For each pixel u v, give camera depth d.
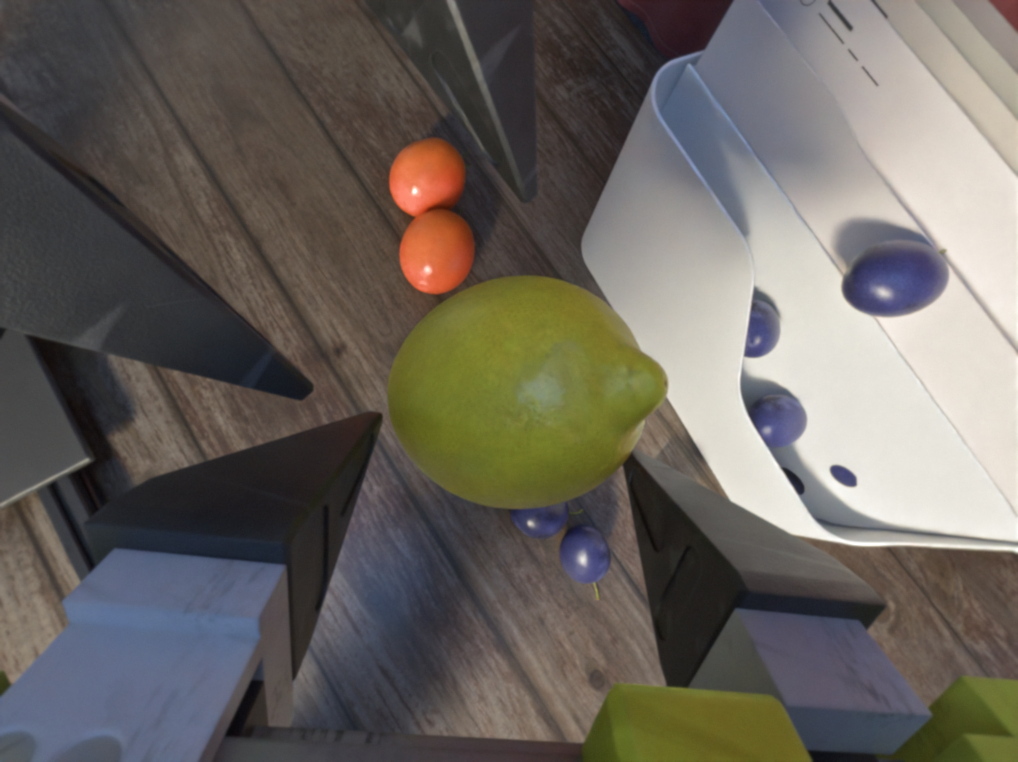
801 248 0.259
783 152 0.248
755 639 0.066
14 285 0.058
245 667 0.053
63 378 0.313
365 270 0.374
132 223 0.066
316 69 0.421
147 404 0.317
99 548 0.060
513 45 0.090
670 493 0.100
